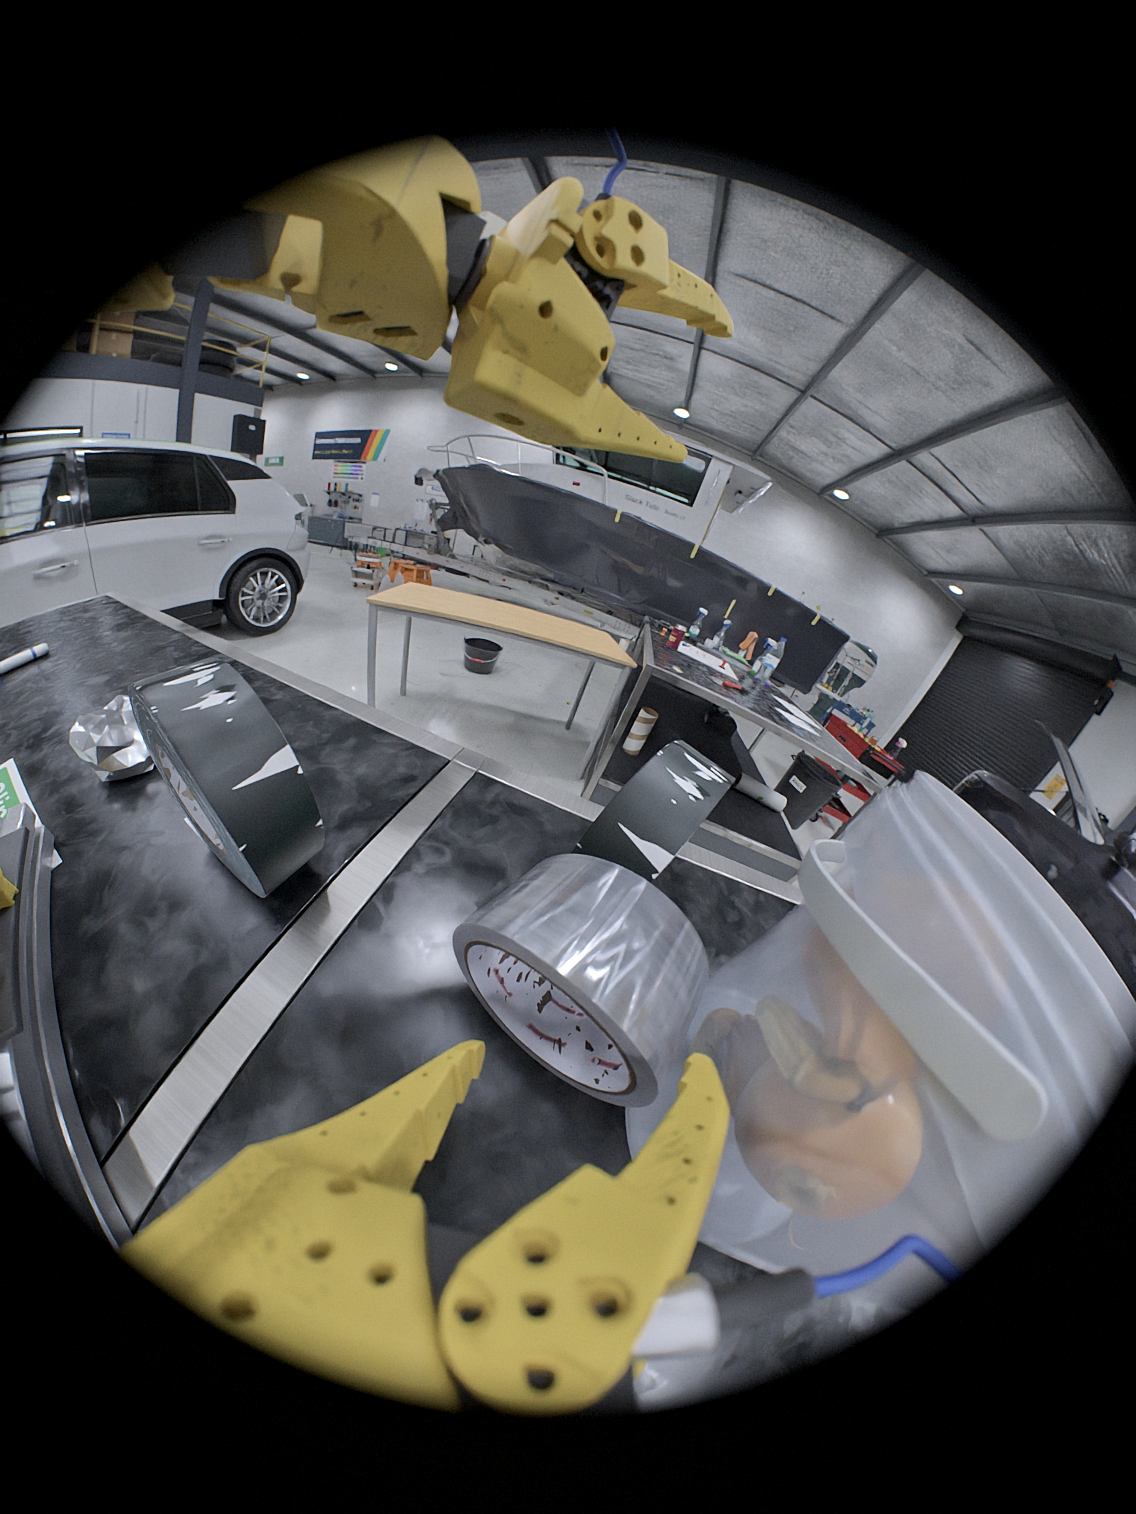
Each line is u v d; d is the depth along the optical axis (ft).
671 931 0.366
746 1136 0.230
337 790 0.802
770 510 17.249
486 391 0.173
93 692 0.649
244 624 6.024
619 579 12.761
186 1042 0.272
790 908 0.962
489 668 8.373
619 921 0.353
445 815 0.866
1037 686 8.897
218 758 0.316
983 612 12.754
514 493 11.786
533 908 0.372
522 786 1.067
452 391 0.191
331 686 5.854
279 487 5.290
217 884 0.488
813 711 16.225
